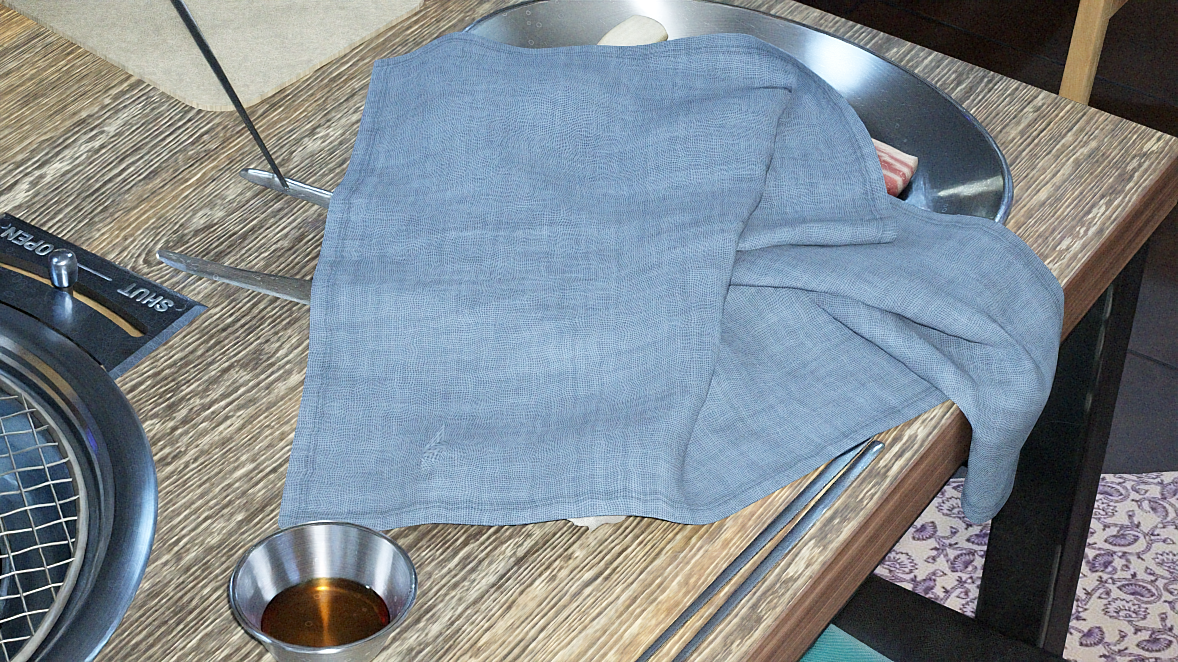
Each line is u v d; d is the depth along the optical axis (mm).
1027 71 2628
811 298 1121
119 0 1319
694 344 1068
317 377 1089
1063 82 2455
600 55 1268
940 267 1130
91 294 1134
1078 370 1294
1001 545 1390
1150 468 2148
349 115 1249
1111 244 1198
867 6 2720
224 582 992
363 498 1029
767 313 1117
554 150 1202
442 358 1092
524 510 1013
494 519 1013
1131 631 1982
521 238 1140
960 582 2019
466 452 1036
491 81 1235
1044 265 1154
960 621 1383
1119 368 1321
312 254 1159
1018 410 1099
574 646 971
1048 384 1118
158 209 1183
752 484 1044
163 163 1212
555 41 1293
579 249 1135
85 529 1023
